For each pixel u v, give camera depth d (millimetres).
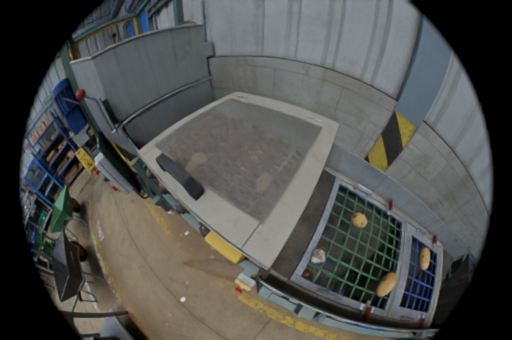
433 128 327
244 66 804
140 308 651
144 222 1213
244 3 409
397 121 470
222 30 648
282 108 441
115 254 924
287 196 239
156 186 650
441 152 315
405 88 323
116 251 949
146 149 321
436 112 266
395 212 443
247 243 192
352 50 408
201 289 896
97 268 735
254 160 539
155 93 391
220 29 644
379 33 237
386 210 455
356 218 406
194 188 220
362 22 239
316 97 720
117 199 1352
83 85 156
